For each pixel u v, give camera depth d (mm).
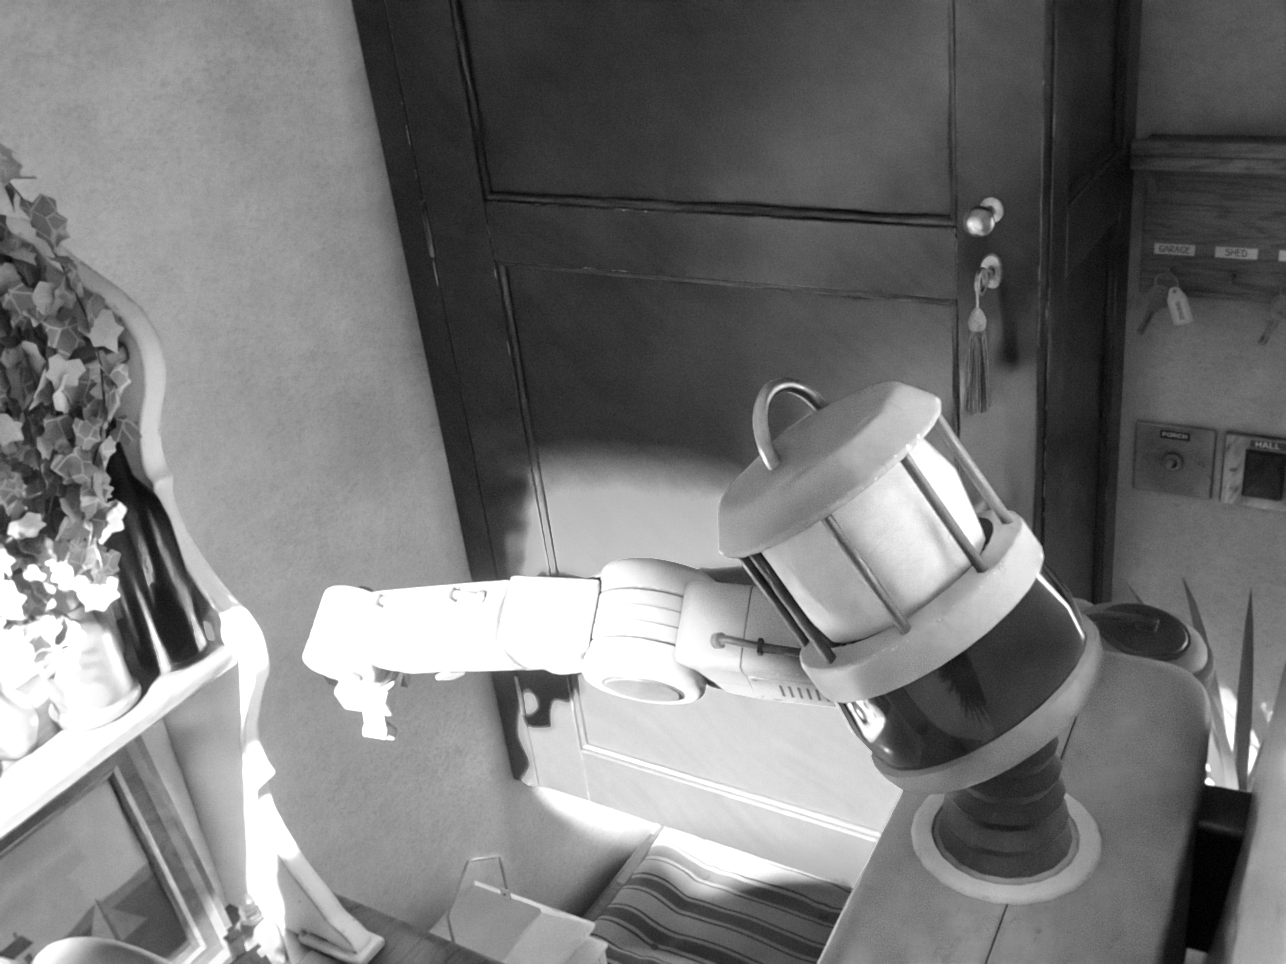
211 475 1355
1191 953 1821
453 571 1717
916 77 1147
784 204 1270
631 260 1380
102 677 1074
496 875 1908
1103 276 1391
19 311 911
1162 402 1489
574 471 1576
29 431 950
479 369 1566
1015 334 1196
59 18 1139
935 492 634
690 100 1271
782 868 2063
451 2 1354
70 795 1196
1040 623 646
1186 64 1319
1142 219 1409
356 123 1452
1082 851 723
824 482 626
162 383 1076
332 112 1420
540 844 1995
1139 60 1340
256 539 1421
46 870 1189
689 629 1028
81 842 1217
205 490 1352
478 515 1685
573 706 1763
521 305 1501
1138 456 1526
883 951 682
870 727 671
